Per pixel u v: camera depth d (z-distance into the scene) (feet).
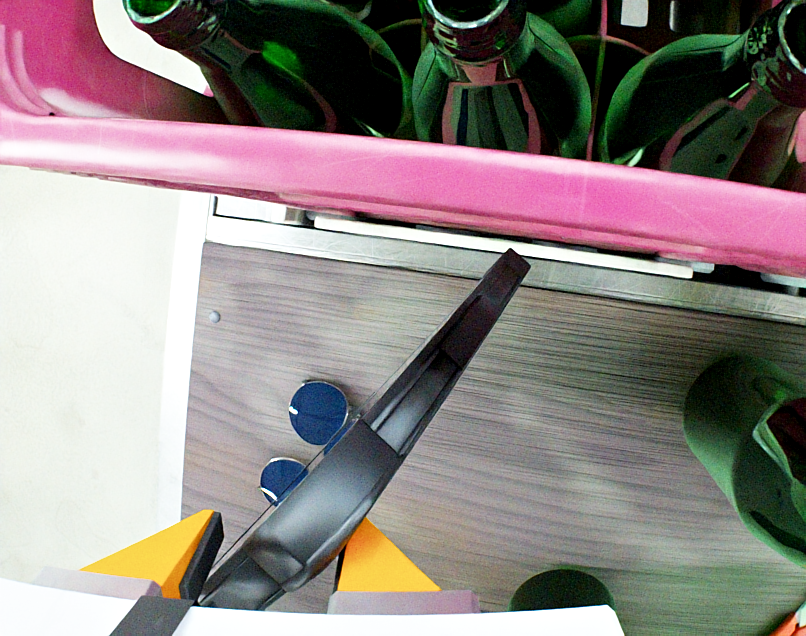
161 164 0.503
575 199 0.439
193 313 4.116
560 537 1.598
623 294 1.564
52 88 0.667
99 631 0.302
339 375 1.708
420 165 0.460
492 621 0.321
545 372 1.599
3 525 4.560
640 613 1.555
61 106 0.662
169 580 0.417
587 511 1.583
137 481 4.249
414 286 1.662
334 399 1.681
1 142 0.540
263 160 0.485
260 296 1.749
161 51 4.130
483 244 1.483
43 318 4.381
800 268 0.619
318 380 1.721
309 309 1.721
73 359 4.331
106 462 4.299
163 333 4.167
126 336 4.229
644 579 1.553
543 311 1.597
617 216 0.433
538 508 1.608
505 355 1.618
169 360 4.163
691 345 1.522
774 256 0.419
